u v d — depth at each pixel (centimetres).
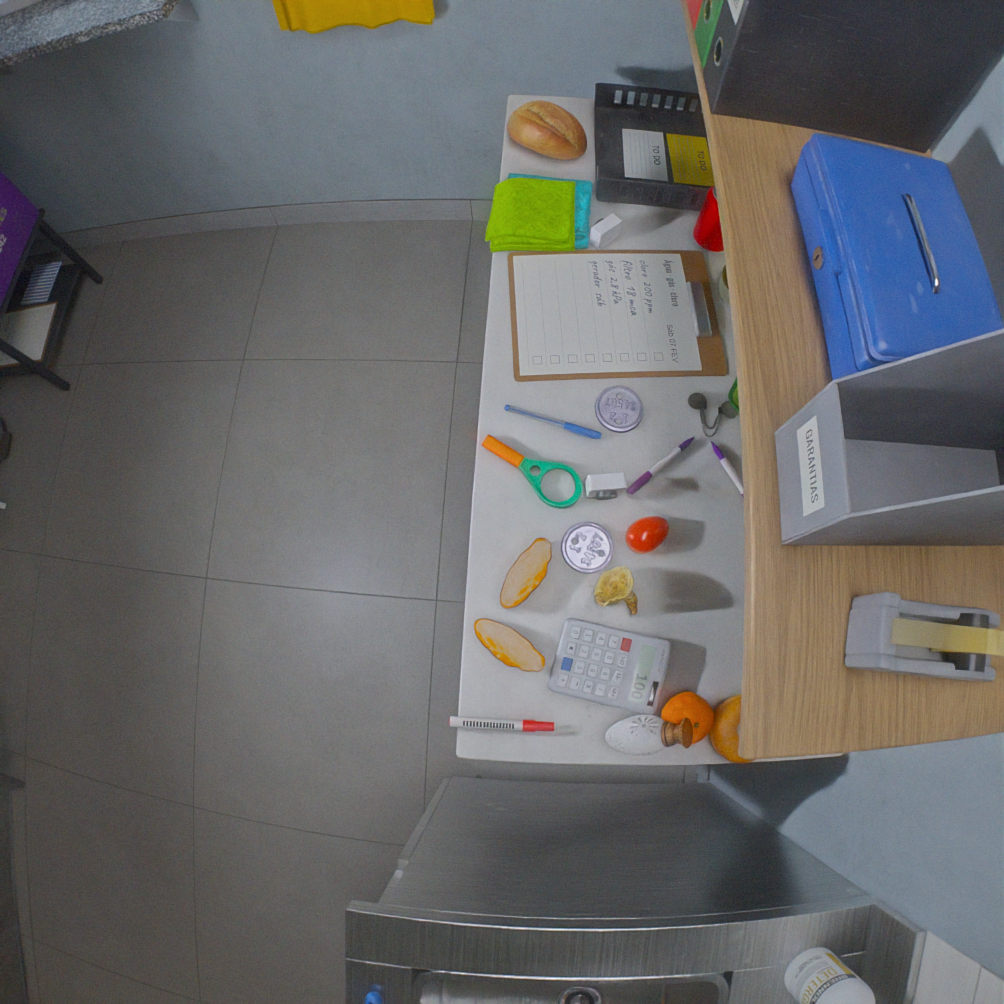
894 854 57.7
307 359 173.5
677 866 77.7
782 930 56.7
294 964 130.9
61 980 124.8
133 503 163.5
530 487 84.8
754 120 57.6
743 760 71.7
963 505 31.2
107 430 169.5
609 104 101.0
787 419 48.8
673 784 131.6
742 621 79.8
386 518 161.6
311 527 161.2
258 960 130.8
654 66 120.0
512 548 82.8
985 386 35.1
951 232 44.6
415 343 173.8
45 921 130.1
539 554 80.3
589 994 74.9
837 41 45.0
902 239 44.2
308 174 162.7
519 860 80.6
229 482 164.6
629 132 100.1
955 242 44.3
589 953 57.0
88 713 148.0
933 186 45.9
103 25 80.8
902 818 58.1
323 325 176.0
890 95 50.1
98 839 138.4
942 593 44.9
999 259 48.1
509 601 78.9
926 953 45.8
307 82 127.5
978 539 42.6
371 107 137.4
